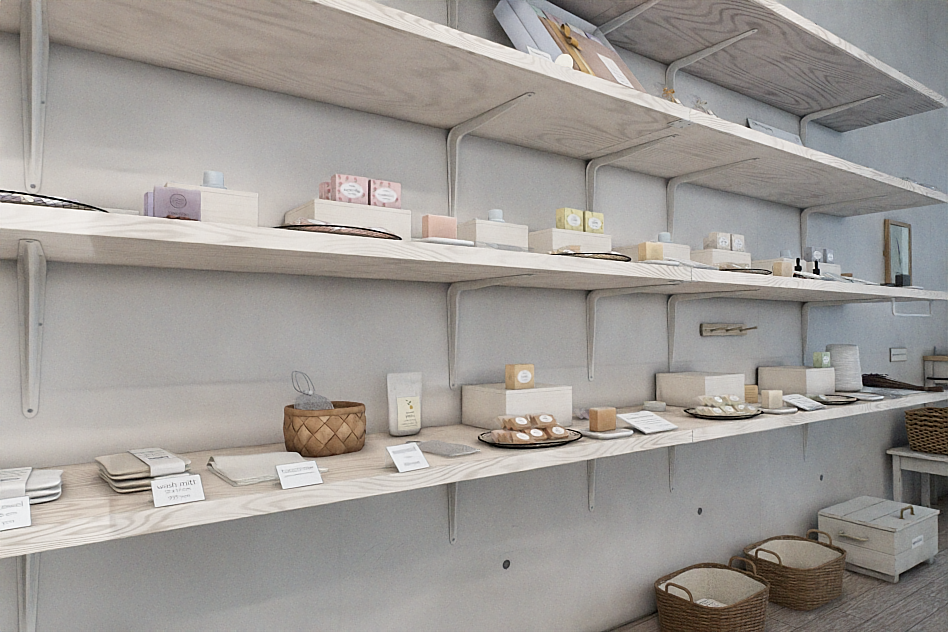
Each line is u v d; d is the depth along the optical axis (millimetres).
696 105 1983
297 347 1410
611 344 2007
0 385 1100
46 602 1134
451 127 1632
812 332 2753
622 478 2027
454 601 1644
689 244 2252
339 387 1467
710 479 2302
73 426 1162
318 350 1439
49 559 1137
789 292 2067
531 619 1795
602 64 1634
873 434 3085
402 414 1448
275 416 1379
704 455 2283
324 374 1446
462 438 1434
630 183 2073
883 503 2664
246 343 1346
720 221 2365
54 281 1148
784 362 2614
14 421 1111
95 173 1189
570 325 1903
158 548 1241
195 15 1053
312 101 1440
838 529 2490
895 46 3310
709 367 2310
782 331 2609
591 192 1948
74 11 1040
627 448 1424
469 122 1583
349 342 1484
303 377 1417
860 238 3037
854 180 2208
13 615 1106
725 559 2349
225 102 1329
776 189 2346
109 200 1201
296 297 1411
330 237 1018
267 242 958
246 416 1343
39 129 1137
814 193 2415
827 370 2408
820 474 2774
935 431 2994
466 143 1690
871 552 2391
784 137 2610
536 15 1579
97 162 1191
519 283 1665
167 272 1258
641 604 2070
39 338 1132
